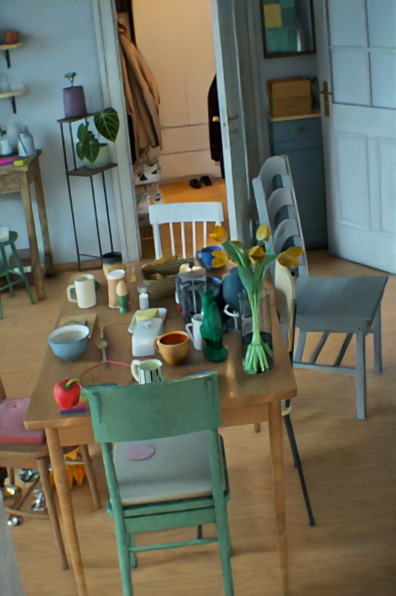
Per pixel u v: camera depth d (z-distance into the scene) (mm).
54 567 2911
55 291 5658
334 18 5033
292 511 3063
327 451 3412
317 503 3087
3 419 2945
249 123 5746
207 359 2546
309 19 5529
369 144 5052
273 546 2885
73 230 5966
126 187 5866
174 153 8059
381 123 4917
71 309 3089
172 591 2727
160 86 7811
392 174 4953
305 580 2691
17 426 2883
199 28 7649
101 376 2531
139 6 7571
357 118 5080
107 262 3235
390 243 5117
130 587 2436
